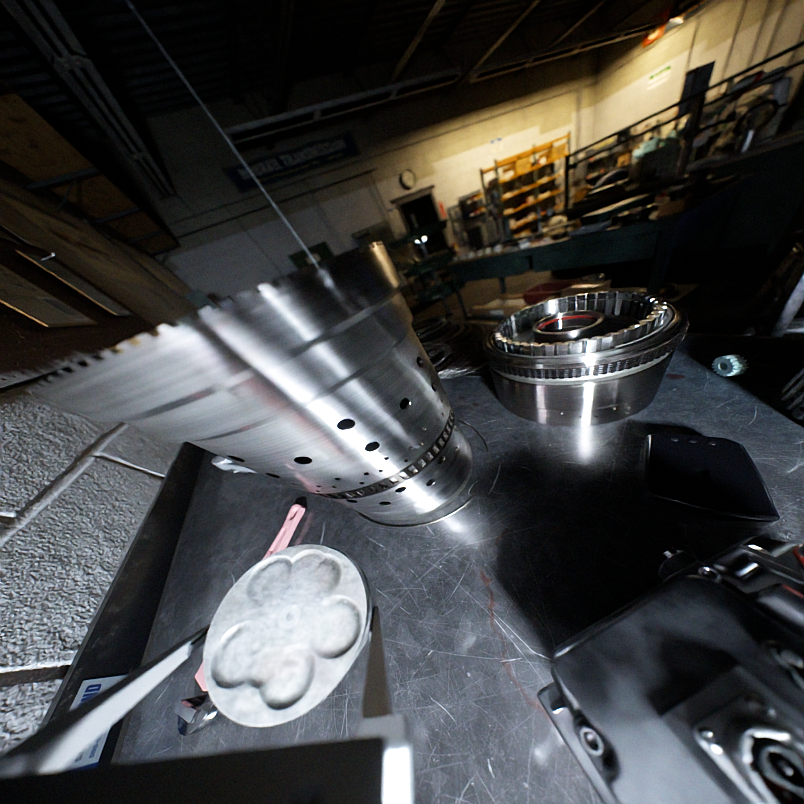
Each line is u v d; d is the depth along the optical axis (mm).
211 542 445
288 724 223
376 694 94
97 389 108
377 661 112
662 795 92
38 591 302
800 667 100
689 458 260
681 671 112
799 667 100
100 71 2498
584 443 347
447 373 611
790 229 1946
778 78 1837
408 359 194
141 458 580
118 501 461
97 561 368
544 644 209
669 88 5171
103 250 1846
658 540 237
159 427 141
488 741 180
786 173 1716
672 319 281
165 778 61
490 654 215
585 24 5053
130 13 2198
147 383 108
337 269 121
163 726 254
